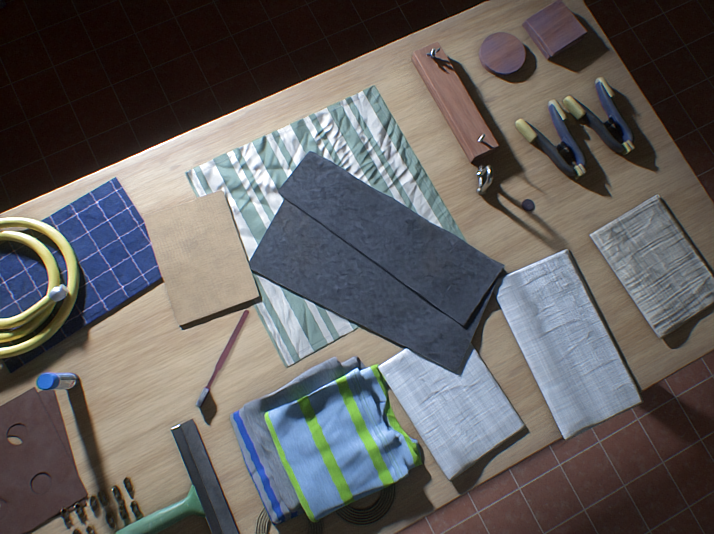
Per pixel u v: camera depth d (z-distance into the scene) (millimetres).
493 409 976
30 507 908
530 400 989
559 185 1073
